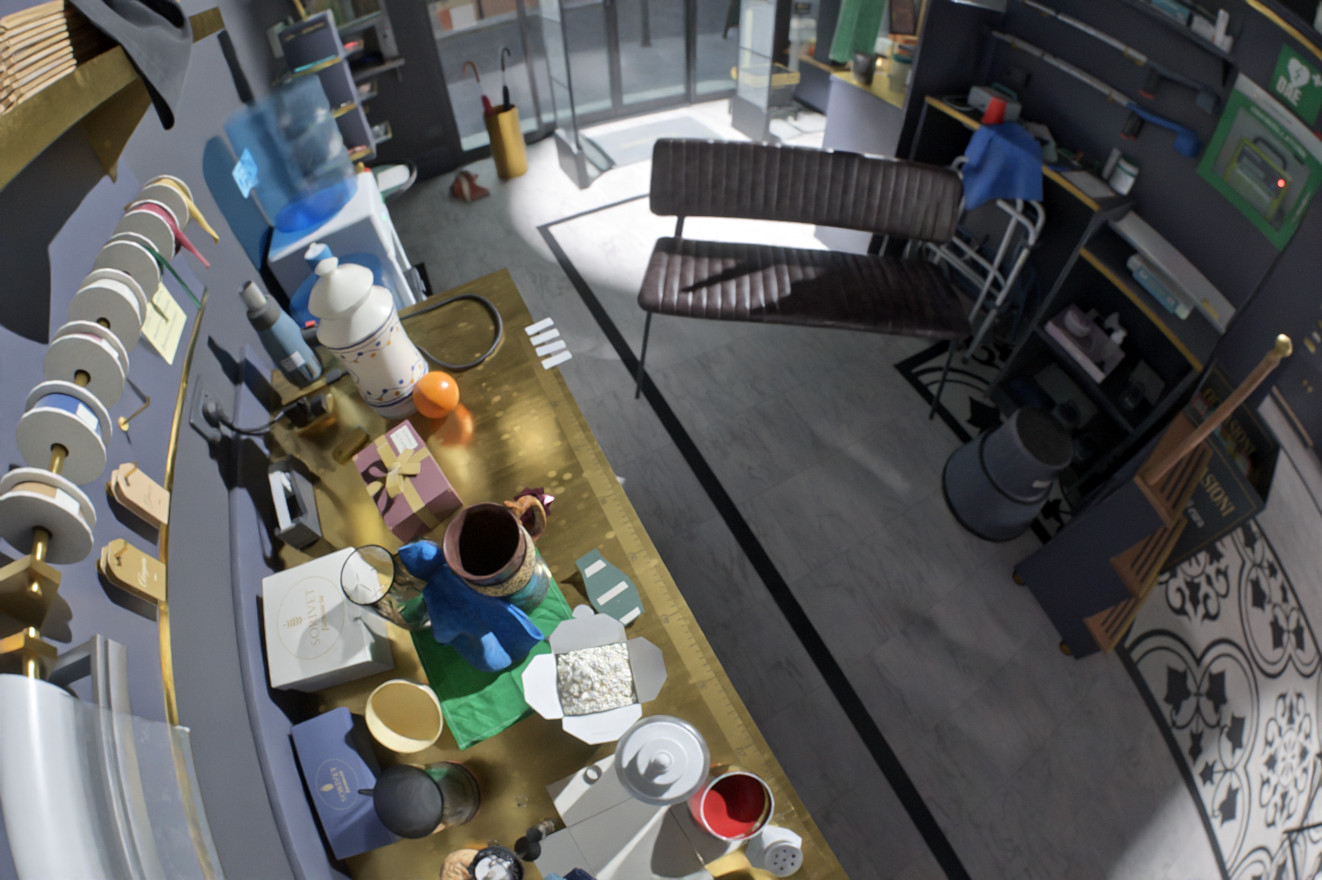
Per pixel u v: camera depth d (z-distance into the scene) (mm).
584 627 536
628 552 692
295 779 453
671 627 631
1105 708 1167
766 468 1802
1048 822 991
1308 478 1481
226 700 433
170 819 233
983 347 2115
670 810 498
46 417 213
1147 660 1223
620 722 472
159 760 266
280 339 786
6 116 79
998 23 1386
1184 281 1070
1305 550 1240
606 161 3145
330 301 621
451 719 561
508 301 995
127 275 338
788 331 2183
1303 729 711
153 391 492
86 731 197
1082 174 1261
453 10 2401
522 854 436
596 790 513
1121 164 1165
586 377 2070
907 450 1818
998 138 1383
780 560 1605
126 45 189
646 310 1635
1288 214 596
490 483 760
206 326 712
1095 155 1326
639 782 344
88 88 154
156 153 576
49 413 214
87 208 366
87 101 156
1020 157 1341
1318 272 599
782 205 1716
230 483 654
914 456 1801
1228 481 910
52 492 197
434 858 454
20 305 243
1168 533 1023
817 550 1617
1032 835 980
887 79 1867
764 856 399
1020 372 1884
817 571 1576
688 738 365
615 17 2927
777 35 3422
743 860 457
